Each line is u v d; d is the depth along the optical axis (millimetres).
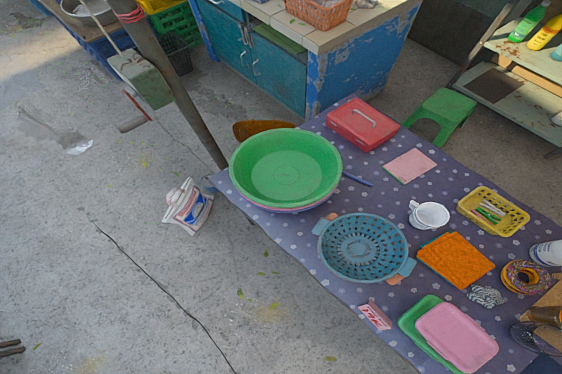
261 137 946
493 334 825
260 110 2092
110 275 1644
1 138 2043
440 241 905
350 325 1514
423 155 1057
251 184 953
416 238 941
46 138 2034
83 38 1853
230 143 1984
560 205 1753
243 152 935
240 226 1744
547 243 863
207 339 1502
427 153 1067
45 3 1983
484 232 944
